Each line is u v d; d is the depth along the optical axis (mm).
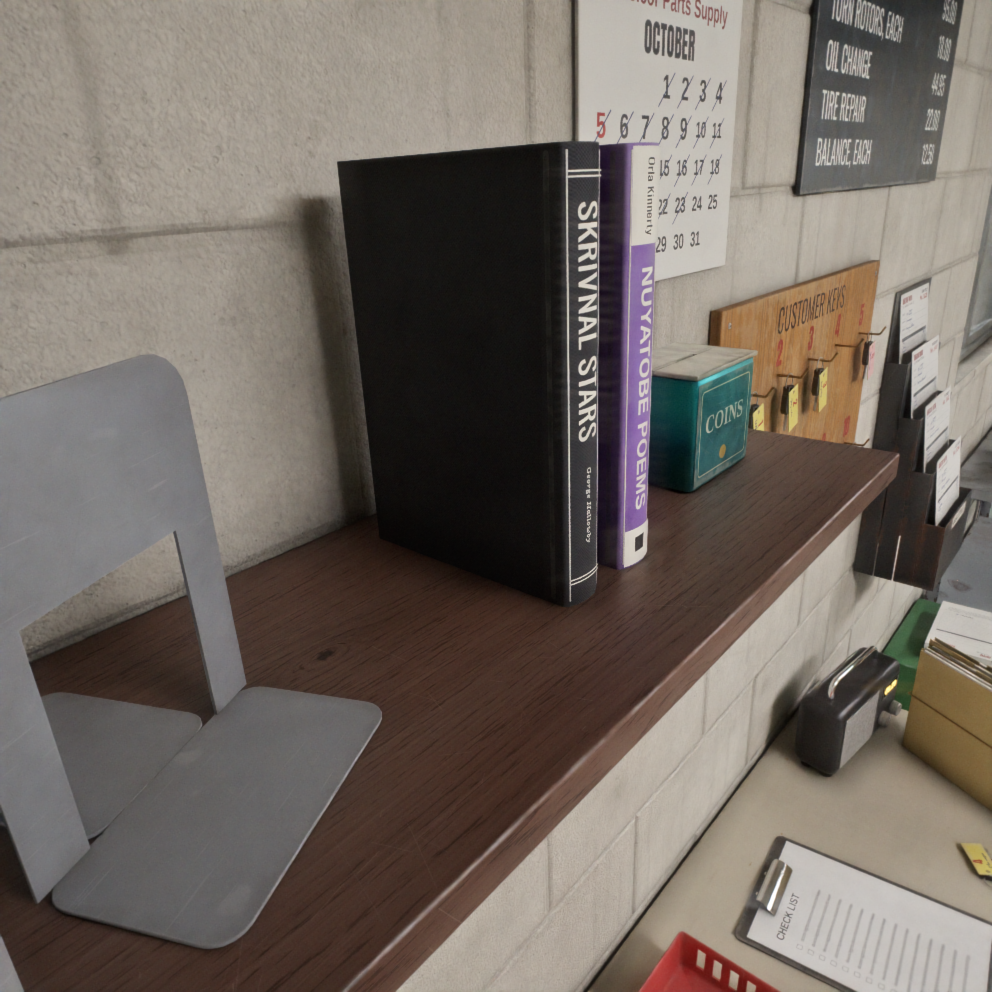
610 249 394
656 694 352
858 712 1382
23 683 244
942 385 2051
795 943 1111
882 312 1463
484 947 829
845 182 1134
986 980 1048
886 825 1309
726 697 1258
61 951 241
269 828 281
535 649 385
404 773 307
